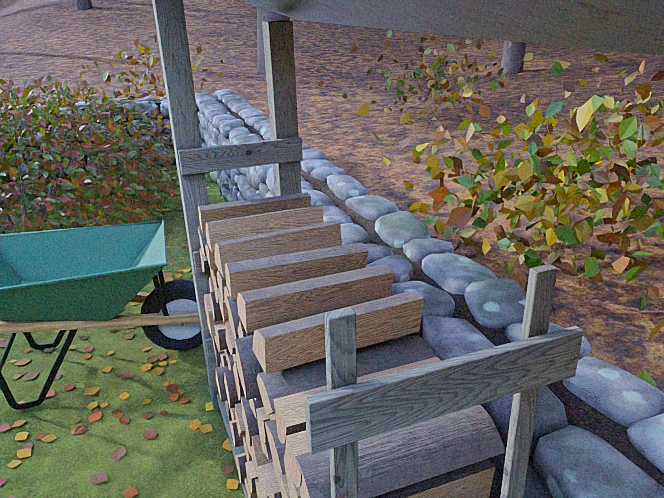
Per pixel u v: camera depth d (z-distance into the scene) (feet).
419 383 2.633
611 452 4.202
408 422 2.706
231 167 6.846
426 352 4.400
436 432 3.569
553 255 9.524
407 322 4.382
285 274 5.050
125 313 10.889
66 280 7.678
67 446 7.687
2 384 8.182
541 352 2.859
